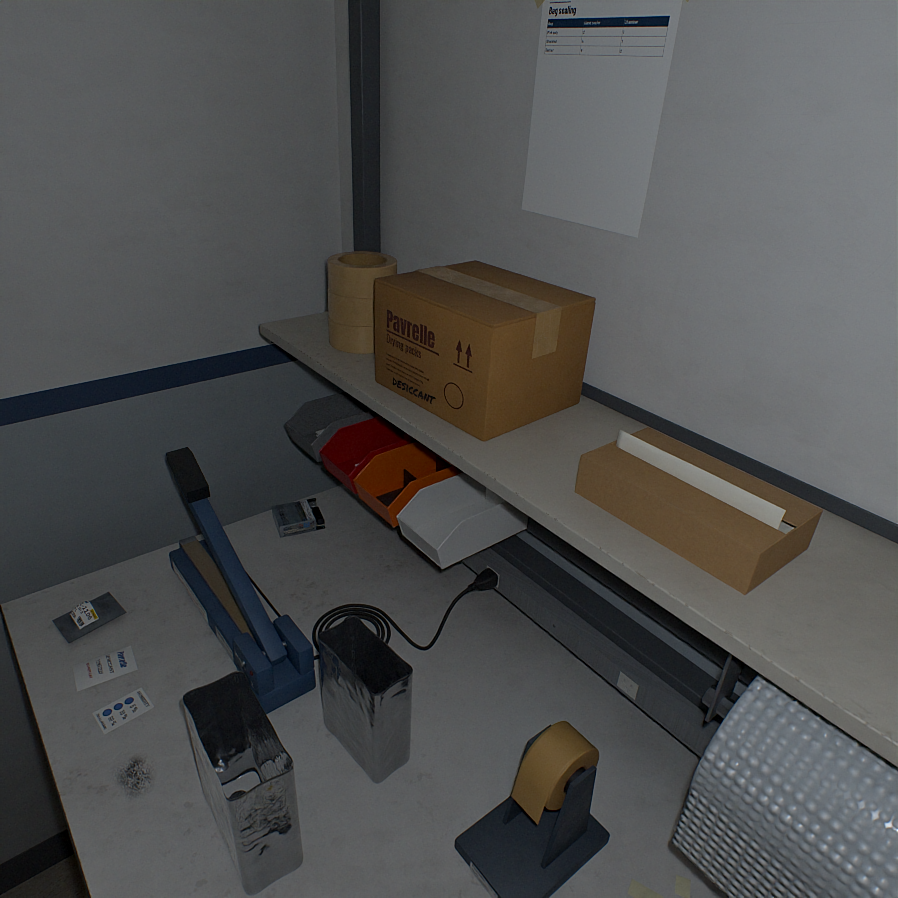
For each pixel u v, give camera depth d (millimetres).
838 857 539
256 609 1052
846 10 622
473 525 1002
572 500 758
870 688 538
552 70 895
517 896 796
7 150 1025
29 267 1108
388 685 1091
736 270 774
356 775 950
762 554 609
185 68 1127
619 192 866
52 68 1017
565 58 873
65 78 1032
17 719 1446
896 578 662
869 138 636
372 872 837
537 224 994
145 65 1090
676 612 626
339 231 1434
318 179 1355
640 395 933
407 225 1245
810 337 730
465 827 892
